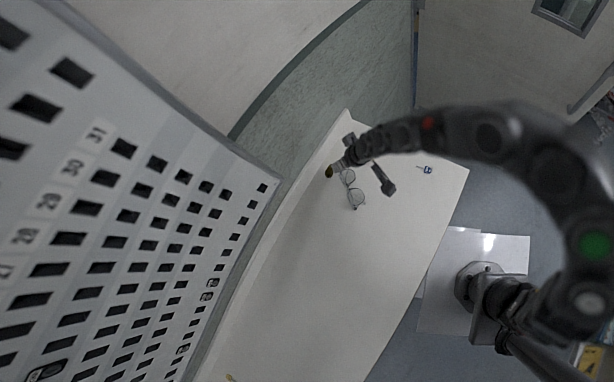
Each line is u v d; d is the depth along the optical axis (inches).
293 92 17.21
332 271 19.82
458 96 45.97
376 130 11.16
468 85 41.59
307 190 24.11
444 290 20.76
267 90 14.36
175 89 7.48
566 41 22.75
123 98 4.28
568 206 4.22
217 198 11.13
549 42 24.62
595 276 3.59
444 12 30.28
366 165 25.44
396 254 20.68
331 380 13.63
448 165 25.12
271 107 15.46
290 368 13.92
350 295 18.63
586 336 3.76
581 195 3.88
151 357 5.57
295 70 16.29
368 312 17.77
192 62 7.90
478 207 56.34
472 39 32.06
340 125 26.37
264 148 16.33
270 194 16.70
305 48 16.17
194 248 10.18
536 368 7.30
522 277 14.95
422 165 25.23
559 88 29.62
